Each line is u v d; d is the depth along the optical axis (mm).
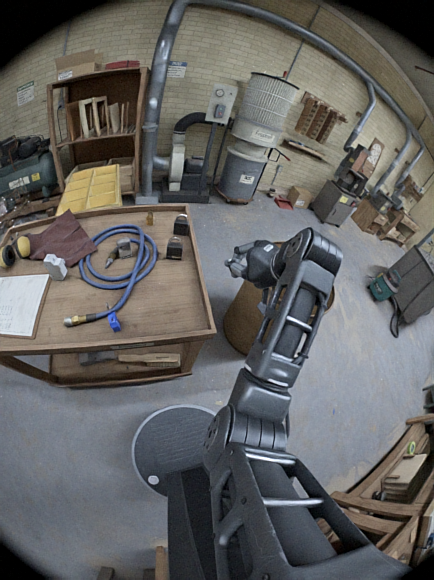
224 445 165
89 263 516
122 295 509
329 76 995
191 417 840
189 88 1186
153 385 1089
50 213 1474
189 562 133
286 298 220
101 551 360
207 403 1116
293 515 69
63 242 535
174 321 513
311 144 1999
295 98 1370
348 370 1477
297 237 238
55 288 457
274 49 765
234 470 117
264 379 212
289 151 2105
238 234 1959
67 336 409
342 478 965
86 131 996
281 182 2593
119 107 1142
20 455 536
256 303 917
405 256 1827
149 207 687
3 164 753
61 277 463
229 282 1613
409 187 2354
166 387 1104
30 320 383
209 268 1636
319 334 1586
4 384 718
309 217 2652
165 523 642
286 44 679
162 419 801
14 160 829
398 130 1479
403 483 599
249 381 218
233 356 1311
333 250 218
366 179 1976
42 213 1503
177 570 108
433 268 1522
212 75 1078
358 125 1510
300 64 915
